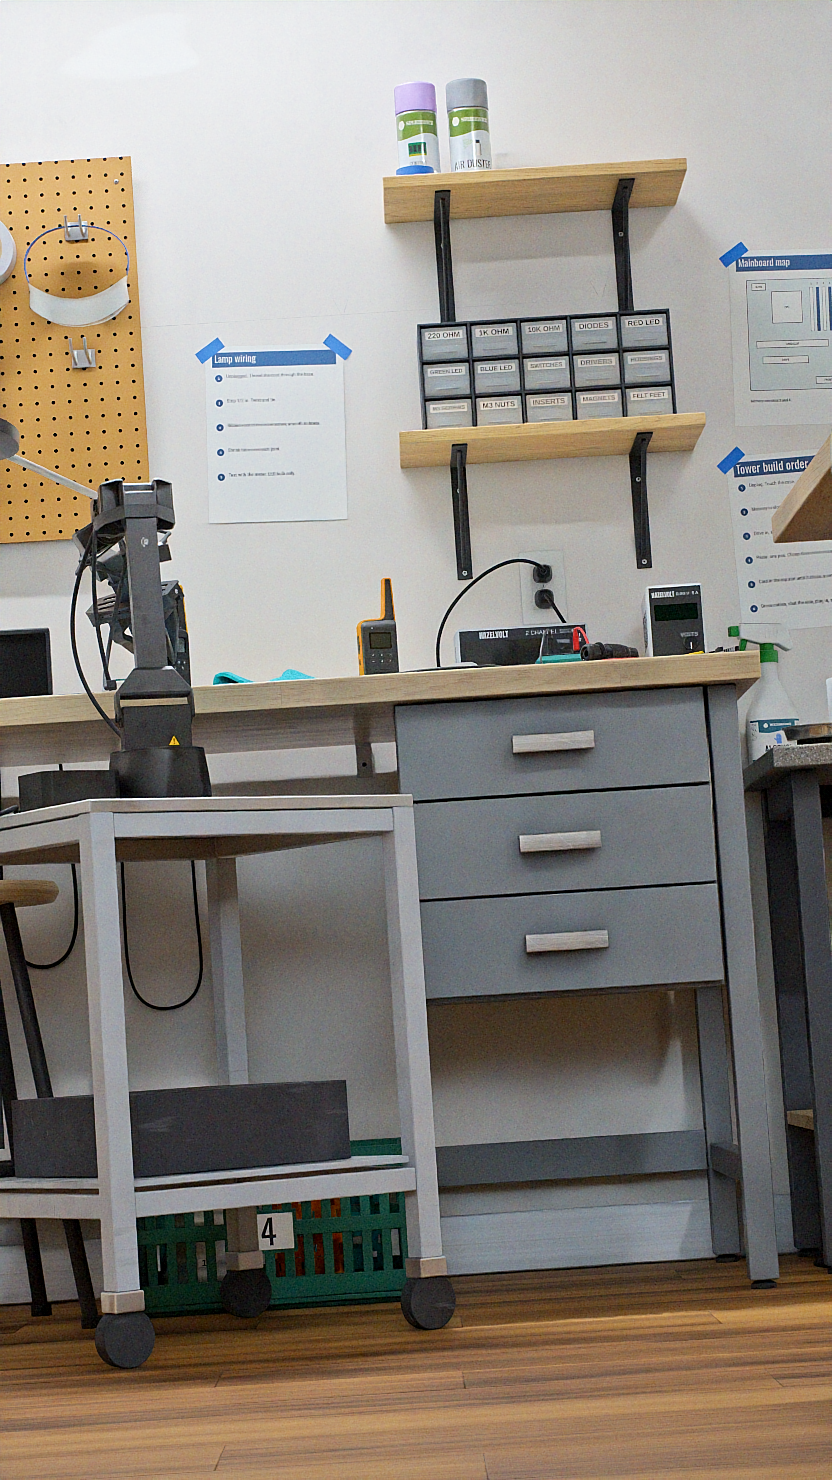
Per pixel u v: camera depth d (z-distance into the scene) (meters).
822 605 5.162
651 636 4.908
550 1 5.247
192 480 5.178
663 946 4.496
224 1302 4.539
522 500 5.176
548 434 4.964
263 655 5.154
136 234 5.212
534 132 5.228
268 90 5.233
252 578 5.164
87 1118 4.154
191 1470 2.949
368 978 5.110
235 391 5.190
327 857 5.126
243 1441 3.139
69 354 5.173
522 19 5.244
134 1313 3.942
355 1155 4.661
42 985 5.108
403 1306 4.180
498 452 5.091
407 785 4.515
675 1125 5.091
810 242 5.214
